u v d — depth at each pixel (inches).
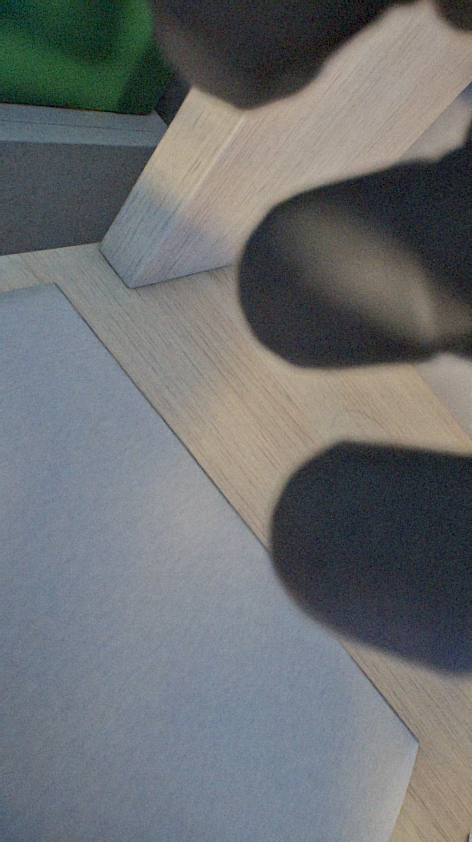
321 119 10.97
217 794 7.67
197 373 11.91
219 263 14.19
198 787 7.57
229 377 12.49
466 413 19.36
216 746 7.99
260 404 12.66
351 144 13.11
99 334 10.79
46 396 9.16
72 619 7.71
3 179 15.75
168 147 10.13
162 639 8.30
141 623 8.24
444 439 17.20
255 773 8.11
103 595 8.12
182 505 9.68
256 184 11.58
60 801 6.56
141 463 9.61
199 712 8.09
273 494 11.41
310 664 9.58
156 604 8.50
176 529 9.34
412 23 10.05
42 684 7.08
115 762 7.12
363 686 10.10
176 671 8.19
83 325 10.54
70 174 17.44
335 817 8.46
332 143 12.33
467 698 11.77
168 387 11.18
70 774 6.76
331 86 10.09
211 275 14.14
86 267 11.53
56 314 10.22
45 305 10.17
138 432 9.94
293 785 8.34
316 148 12.00
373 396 15.93
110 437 9.49
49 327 9.94
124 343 11.07
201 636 8.65
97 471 9.02
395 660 11.07
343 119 11.63
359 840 8.49
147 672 7.94
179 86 20.91
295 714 8.90
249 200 12.04
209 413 11.50
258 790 8.02
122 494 9.07
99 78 16.73
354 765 9.06
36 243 19.39
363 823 8.65
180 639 8.45
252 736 8.35
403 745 9.94
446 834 9.66
